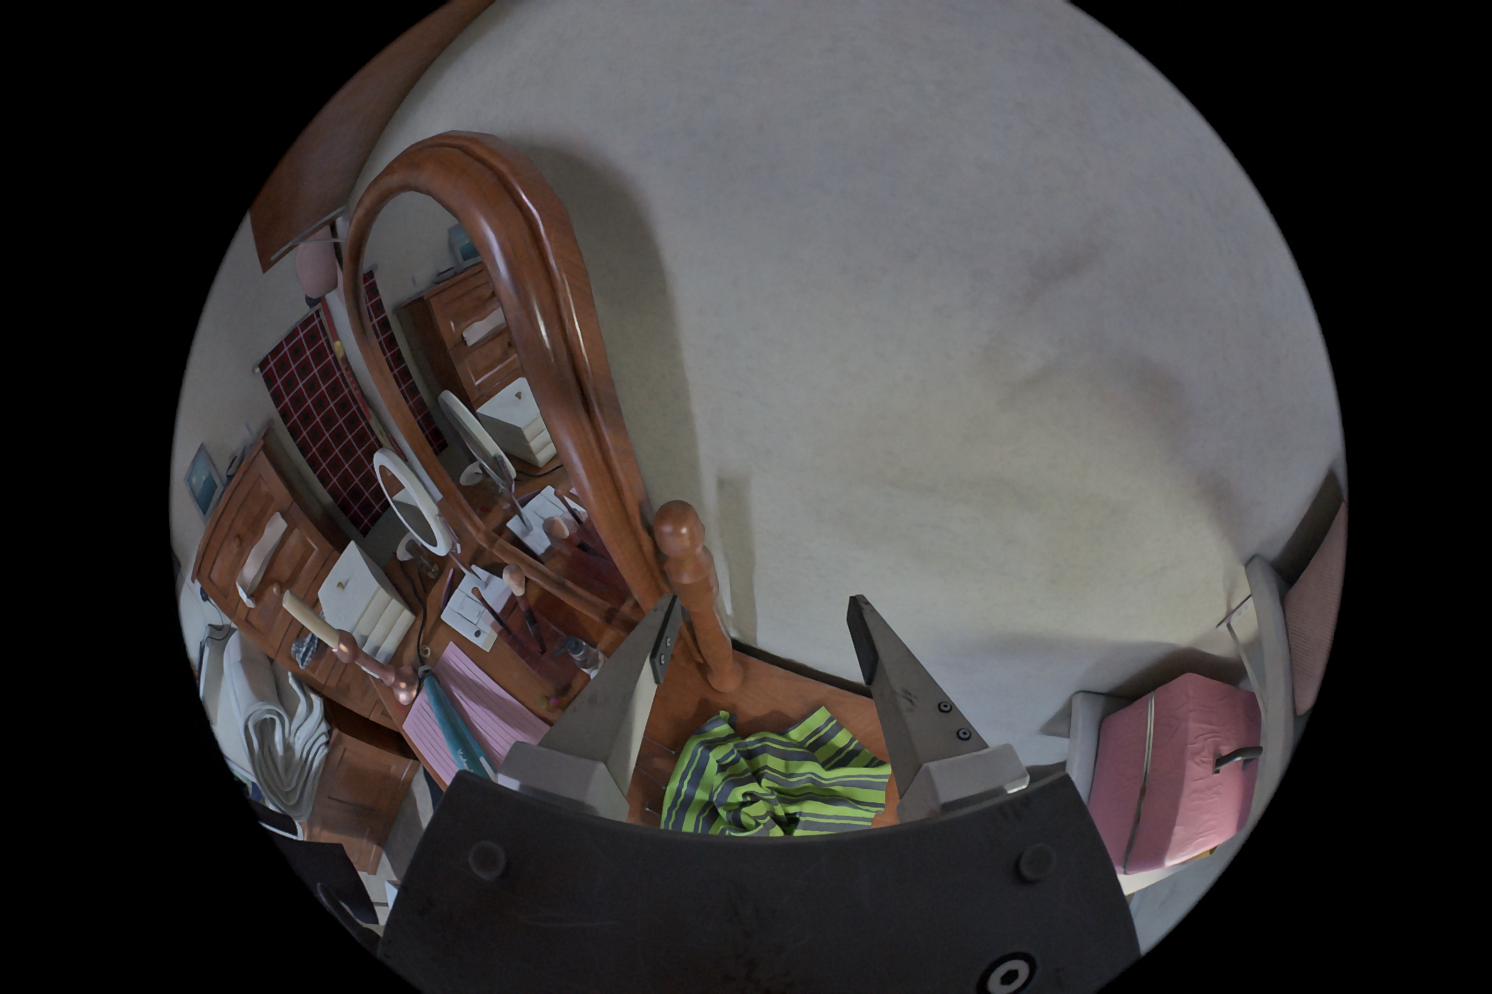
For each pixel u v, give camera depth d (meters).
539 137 0.108
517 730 0.371
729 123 0.095
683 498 0.302
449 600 0.502
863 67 0.060
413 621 0.458
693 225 0.139
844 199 0.109
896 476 0.199
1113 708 0.238
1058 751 0.429
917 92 0.062
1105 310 0.087
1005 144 0.064
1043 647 0.247
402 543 0.569
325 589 0.351
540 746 0.057
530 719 0.385
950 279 0.116
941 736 0.062
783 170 0.107
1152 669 0.195
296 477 0.465
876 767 0.339
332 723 0.420
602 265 0.170
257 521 0.244
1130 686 0.227
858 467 0.207
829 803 0.310
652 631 0.101
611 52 0.065
